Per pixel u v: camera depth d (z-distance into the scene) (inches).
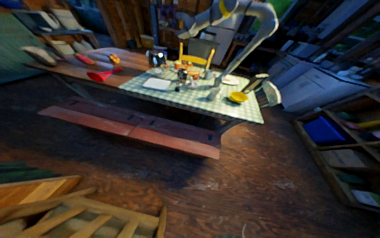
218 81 27.25
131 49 124.55
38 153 33.91
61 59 29.33
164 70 27.88
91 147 37.96
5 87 51.14
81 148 37.15
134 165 36.11
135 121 30.79
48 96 51.63
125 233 16.59
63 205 20.22
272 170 43.44
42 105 47.29
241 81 40.33
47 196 23.49
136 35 133.24
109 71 26.70
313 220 33.44
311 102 67.74
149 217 22.43
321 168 47.28
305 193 39.03
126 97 60.91
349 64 59.23
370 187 40.83
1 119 39.72
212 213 30.53
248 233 28.80
